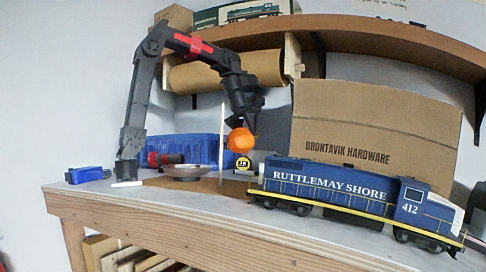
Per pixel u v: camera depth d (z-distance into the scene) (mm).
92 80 760
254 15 563
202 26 680
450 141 370
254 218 337
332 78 686
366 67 583
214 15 631
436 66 374
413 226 244
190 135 828
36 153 716
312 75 725
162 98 1076
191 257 430
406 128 443
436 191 456
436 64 362
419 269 209
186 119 1161
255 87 627
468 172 497
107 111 878
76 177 667
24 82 561
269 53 610
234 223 343
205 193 491
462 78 327
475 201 460
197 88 850
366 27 350
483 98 286
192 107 1102
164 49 742
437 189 452
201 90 860
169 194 482
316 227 313
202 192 499
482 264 231
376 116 481
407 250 256
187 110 1133
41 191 786
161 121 1132
